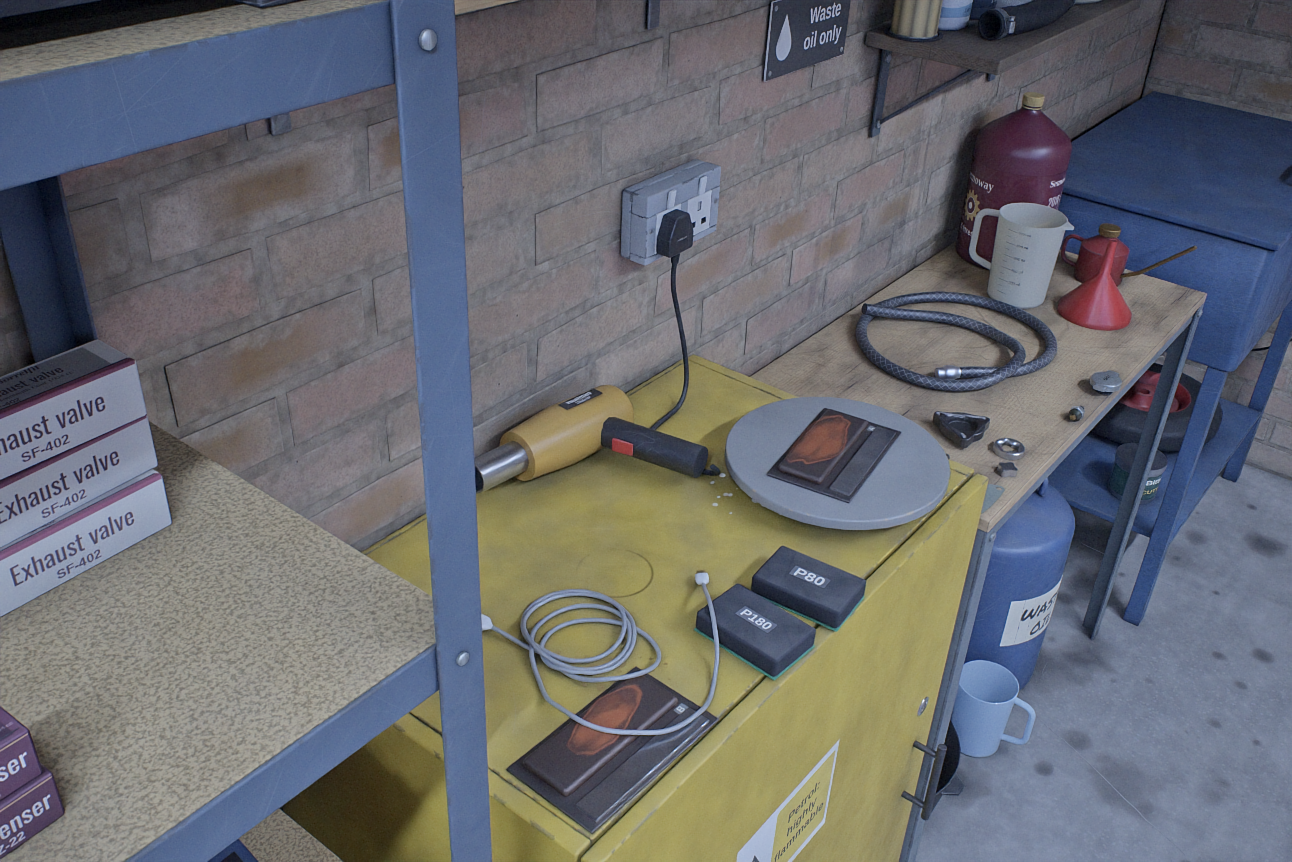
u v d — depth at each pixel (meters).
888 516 1.300
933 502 1.328
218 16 0.472
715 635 1.153
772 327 1.842
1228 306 2.197
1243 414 2.947
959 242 2.218
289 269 1.067
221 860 0.908
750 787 1.171
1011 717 2.350
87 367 0.710
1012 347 1.890
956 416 1.714
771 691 1.127
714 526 1.335
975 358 1.900
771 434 1.428
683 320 1.628
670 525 1.333
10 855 0.566
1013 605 2.232
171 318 0.989
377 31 0.502
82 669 0.669
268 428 1.115
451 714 0.727
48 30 0.445
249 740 0.631
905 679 1.475
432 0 0.514
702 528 1.331
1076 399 1.805
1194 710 2.387
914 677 1.505
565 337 1.430
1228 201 2.260
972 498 1.417
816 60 1.643
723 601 1.193
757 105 1.577
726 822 1.153
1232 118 2.698
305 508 1.193
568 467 1.420
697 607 1.220
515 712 1.088
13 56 0.417
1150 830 2.133
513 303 1.331
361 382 1.189
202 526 0.781
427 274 0.573
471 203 1.220
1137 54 2.803
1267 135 2.606
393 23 0.503
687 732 1.069
